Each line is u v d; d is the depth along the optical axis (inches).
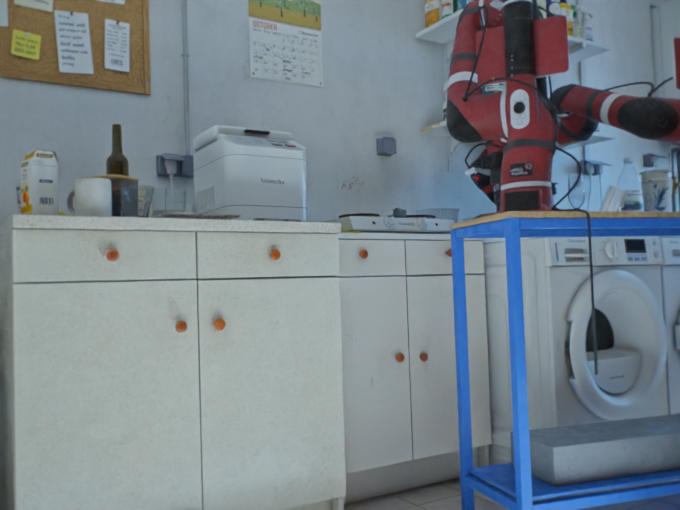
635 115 81.36
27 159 63.05
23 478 56.51
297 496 69.71
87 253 60.18
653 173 111.43
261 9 96.23
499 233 78.79
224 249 67.00
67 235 59.38
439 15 107.87
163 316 63.44
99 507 59.54
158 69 88.02
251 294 68.25
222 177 74.95
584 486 68.36
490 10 83.44
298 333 70.81
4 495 63.98
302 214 77.60
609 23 137.93
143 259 62.75
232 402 66.56
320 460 71.35
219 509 65.27
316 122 100.14
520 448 64.89
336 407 72.73
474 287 93.72
